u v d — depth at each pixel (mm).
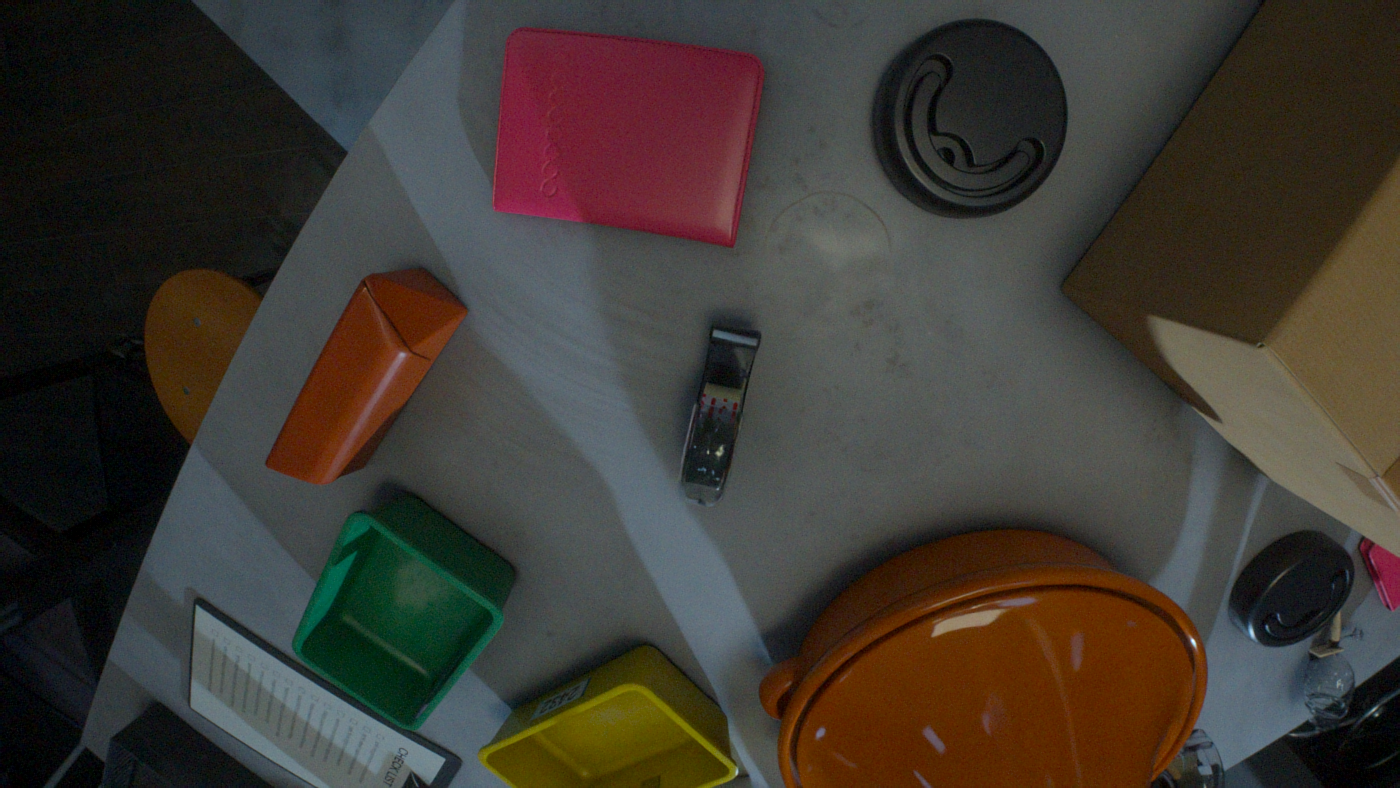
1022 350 293
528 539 367
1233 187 187
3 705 2258
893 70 237
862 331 298
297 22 358
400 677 407
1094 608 266
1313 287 138
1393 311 136
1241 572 328
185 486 390
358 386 273
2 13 975
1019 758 241
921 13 241
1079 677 255
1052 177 261
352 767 493
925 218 275
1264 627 322
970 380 302
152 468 1168
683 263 295
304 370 340
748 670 390
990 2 235
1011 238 273
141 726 483
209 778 500
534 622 393
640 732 420
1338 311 139
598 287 303
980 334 292
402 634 410
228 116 1041
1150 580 336
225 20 360
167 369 682
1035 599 268
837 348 303
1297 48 180
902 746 275
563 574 374
